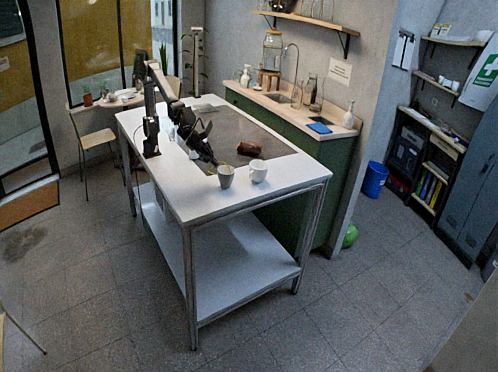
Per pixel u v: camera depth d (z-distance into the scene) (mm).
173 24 2773
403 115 2663
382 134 2675
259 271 1771
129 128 1716
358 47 1346
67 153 2927
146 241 2300
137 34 4462
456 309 1920
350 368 1624
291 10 1680
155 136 1383
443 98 2199
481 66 1732
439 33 1988
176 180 1273
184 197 1183
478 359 1155
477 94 1806
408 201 2815
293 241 2007
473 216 2021
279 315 1865
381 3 1071
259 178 1242
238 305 1653
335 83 1626
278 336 1764
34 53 2042
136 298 1926
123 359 1636
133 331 1760
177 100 1091
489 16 1715
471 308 1163
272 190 1238
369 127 1514
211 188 1232
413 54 2124
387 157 2902
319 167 1416
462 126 2111
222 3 2368
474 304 1139
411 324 1828
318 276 2098
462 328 1243
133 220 2479
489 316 1055
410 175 2714
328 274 2115
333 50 1526
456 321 1842
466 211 2087
